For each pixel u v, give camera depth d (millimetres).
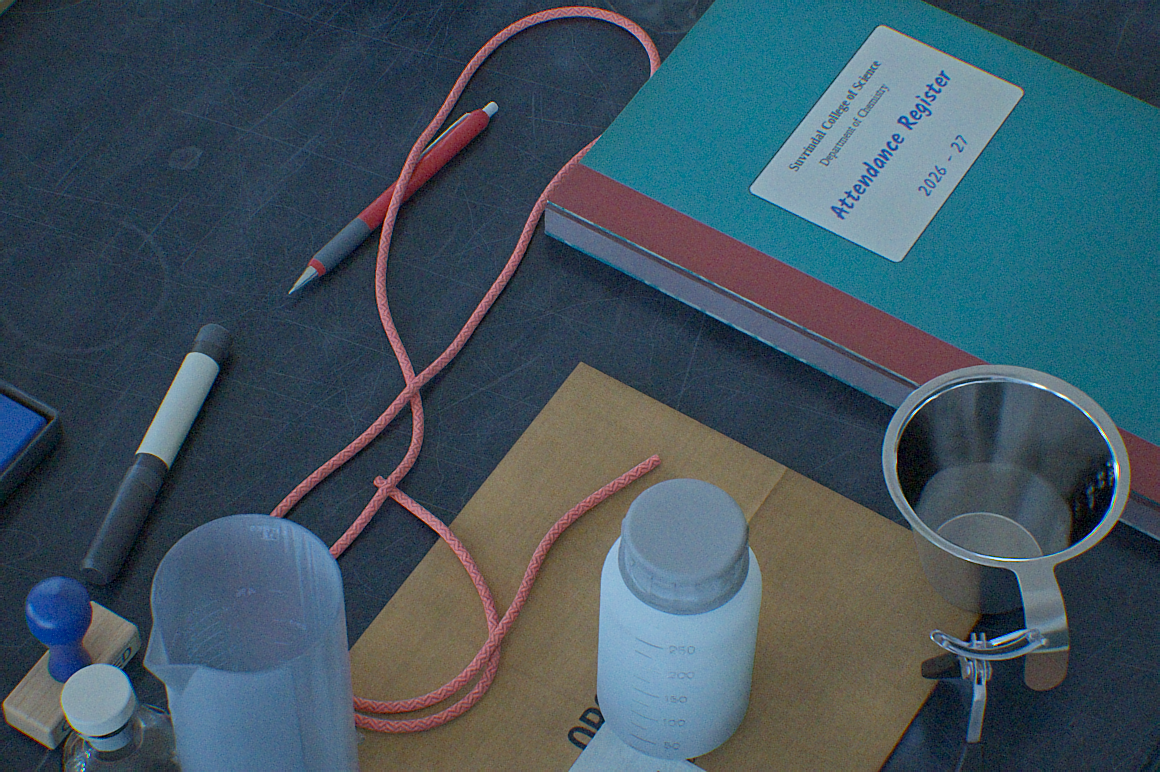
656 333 1352
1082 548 1193
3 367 1336
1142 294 1340
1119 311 1334
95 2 1469
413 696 1233
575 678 1239
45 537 1283
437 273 1371
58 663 1211
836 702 1234
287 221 1388
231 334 1349
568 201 1368
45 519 1288
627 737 1204
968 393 1247
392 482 1291
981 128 1398
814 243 1355
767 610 1260
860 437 1319
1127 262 1351
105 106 1429
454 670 1241
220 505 1294
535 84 1440
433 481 1303
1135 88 1444
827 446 1316
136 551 1279
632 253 1357
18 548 1279
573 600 1262
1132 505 1281
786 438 1318
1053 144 1392
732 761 1217
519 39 1458
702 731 1191
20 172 1404
